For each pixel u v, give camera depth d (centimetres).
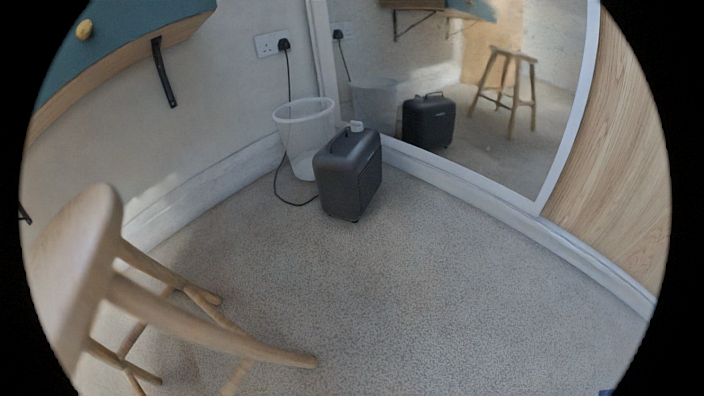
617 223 31.2
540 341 35.1
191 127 65.3
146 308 14.4
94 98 35.3
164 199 67.5
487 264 53.4
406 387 35.8
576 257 44.5
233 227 73.4
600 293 36.4
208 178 77.2
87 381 25.8
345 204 62.7
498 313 43.3
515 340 37.4
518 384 29.9
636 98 16.5
